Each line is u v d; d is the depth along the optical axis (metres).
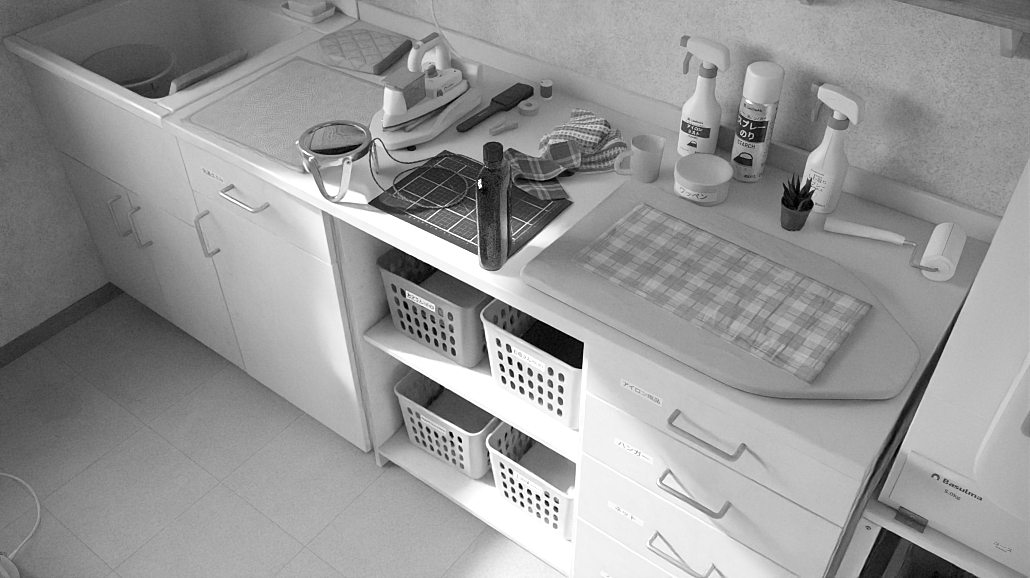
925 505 1.210
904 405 1.245
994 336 1.013
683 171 1.588
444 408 2.144
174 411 2.354
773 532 1.371
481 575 1.984
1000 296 0.983
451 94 1.796
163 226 2.187
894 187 1.554
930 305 1.389
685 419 1.354
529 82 1.941
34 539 2.063
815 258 1.438
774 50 1.571
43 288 2.492
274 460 2.229
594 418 1.500
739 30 1.591
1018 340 0.998
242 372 2.458
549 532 1.978
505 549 2.033
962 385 1.075
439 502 2.131
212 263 2.126
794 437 1.202
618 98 1.822
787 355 1.268
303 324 1.995
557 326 1.392
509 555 2.021
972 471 1.135
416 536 2.061
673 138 1.764
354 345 1.940
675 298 1.361
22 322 2.481
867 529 1.278
